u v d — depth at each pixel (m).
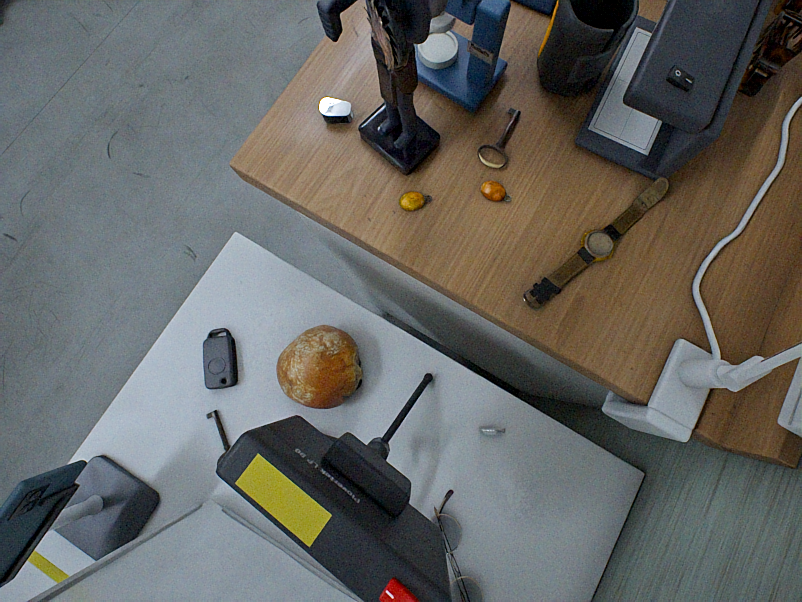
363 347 0.512
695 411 0.370
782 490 0.320
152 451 0.484
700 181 0.433
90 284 1.324
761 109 0.452
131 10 1.557
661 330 0.398
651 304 0.404
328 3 0.281
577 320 0.400
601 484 0.479
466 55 0.448
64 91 1.478
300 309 0.522
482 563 0.460
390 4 0.245
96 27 1.539
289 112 0.448
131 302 1.311
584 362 0.391
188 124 1.452
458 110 0.450
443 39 0.444
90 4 1.562
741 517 0.340
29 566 0.457
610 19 0.422
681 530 0.391
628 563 0.434
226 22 1.547
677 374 0.377
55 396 1.247
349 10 0.478
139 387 0.500
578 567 0.460
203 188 1.399
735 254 0.416
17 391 1.249
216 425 0.485
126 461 0.481
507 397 0.500
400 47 0.257
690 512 0.392
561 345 0.394
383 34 0.262
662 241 0.418
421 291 0.604
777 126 0.448
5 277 1.327
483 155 0.438
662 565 0.390
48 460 1.207
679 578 0.365
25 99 1.470
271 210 1.383
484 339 0.688
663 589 0.374
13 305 1.307
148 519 0.468
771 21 0.478
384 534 0.210
